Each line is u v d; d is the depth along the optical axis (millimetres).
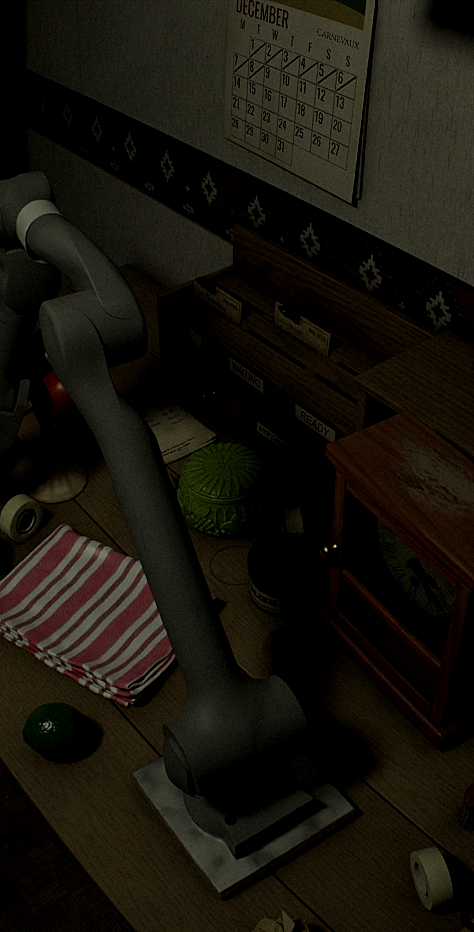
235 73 1178
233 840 694
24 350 909
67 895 1313
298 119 1119
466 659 770
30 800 752
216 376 1186
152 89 1349
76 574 966
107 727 822
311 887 705
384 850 742
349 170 1084
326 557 855
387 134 1033
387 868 726
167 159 1389
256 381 1128
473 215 987
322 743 836
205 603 690
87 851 707
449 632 751
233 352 1146
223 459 1057
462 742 846
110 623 917
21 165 1819
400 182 1048
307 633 948
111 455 679
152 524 678
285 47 1089
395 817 771
